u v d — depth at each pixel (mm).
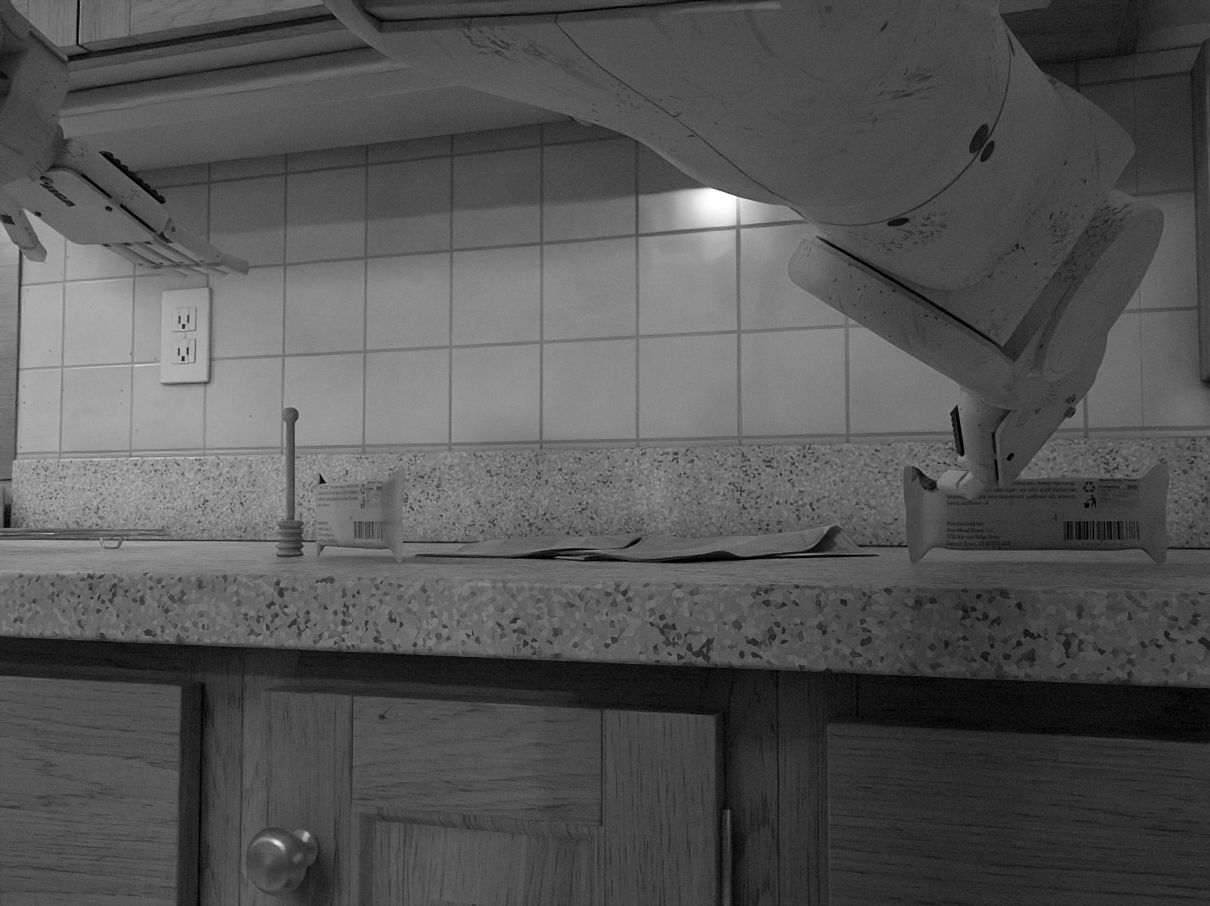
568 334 1213
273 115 1210
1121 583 507
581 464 1187
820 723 541
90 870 646
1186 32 1034
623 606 523
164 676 662
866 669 488
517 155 1243
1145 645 453
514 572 607
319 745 603
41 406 1434
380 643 562
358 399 1290
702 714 540
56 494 1403
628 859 546
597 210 1210
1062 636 463
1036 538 709
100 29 1032
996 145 302
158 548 1044
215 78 1081
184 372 1361
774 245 1147
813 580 531
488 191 1252
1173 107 1036
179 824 630
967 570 625
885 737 512
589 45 210
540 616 536
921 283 362
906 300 364
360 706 597
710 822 535
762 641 502
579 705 566
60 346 1430
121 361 1398
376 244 1293
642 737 547
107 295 1410
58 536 922
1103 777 483
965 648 475
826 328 1126
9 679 672
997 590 474
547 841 568
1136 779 478
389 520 723
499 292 1241
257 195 1348
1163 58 1041
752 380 1147
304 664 633
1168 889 473
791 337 1137
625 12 197
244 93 1083
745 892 548
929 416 1090
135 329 1394
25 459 1438
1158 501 706
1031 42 1024
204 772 649
